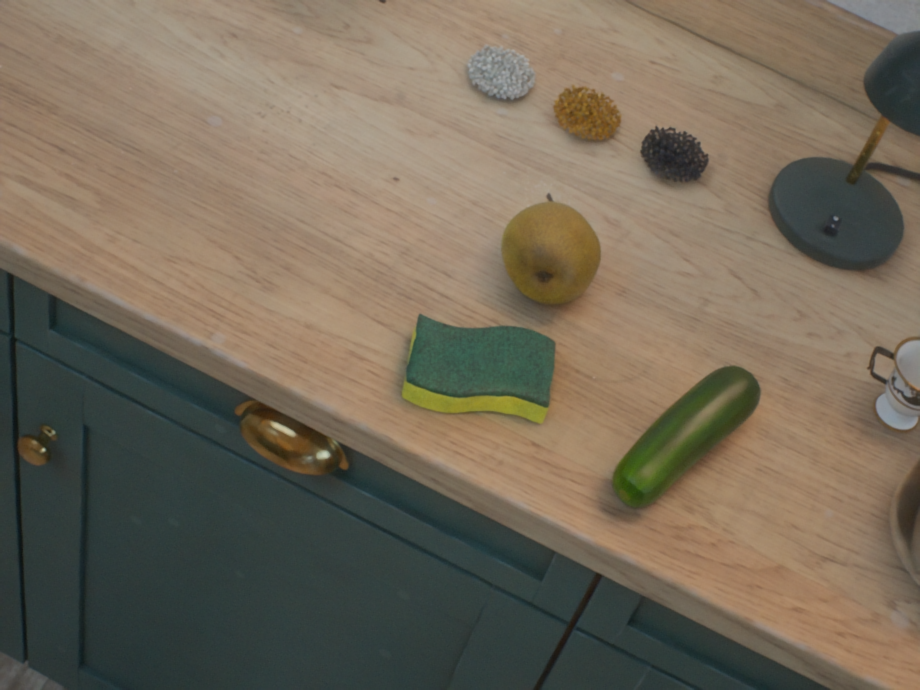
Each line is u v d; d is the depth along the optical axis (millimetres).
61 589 1662
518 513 1144
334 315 1207
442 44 1421
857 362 1292
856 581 1158
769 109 1463
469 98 1385
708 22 1491
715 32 1495
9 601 1742
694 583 1128
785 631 1119
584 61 1448
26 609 1737
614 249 1311
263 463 1325
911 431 1259
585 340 1244
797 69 1485
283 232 1246
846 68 1461
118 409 1363
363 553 1358
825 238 1349
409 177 1311
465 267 1264
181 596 1573
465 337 1188
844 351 1297
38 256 1181
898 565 1175
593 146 1381
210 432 1327
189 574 1534
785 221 1357
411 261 1256
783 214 1360
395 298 1229
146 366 1313
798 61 1479
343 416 1154
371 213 1278
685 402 1171
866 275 1357
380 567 1362
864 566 1168
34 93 1281
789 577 1148
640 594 1230
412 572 1346
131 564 1571
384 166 1313
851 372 1284
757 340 1283
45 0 1350
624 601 1246
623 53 1467
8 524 1609
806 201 1369
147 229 1219
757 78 1487
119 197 1233
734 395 1173
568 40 1462
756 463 1206
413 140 1339
